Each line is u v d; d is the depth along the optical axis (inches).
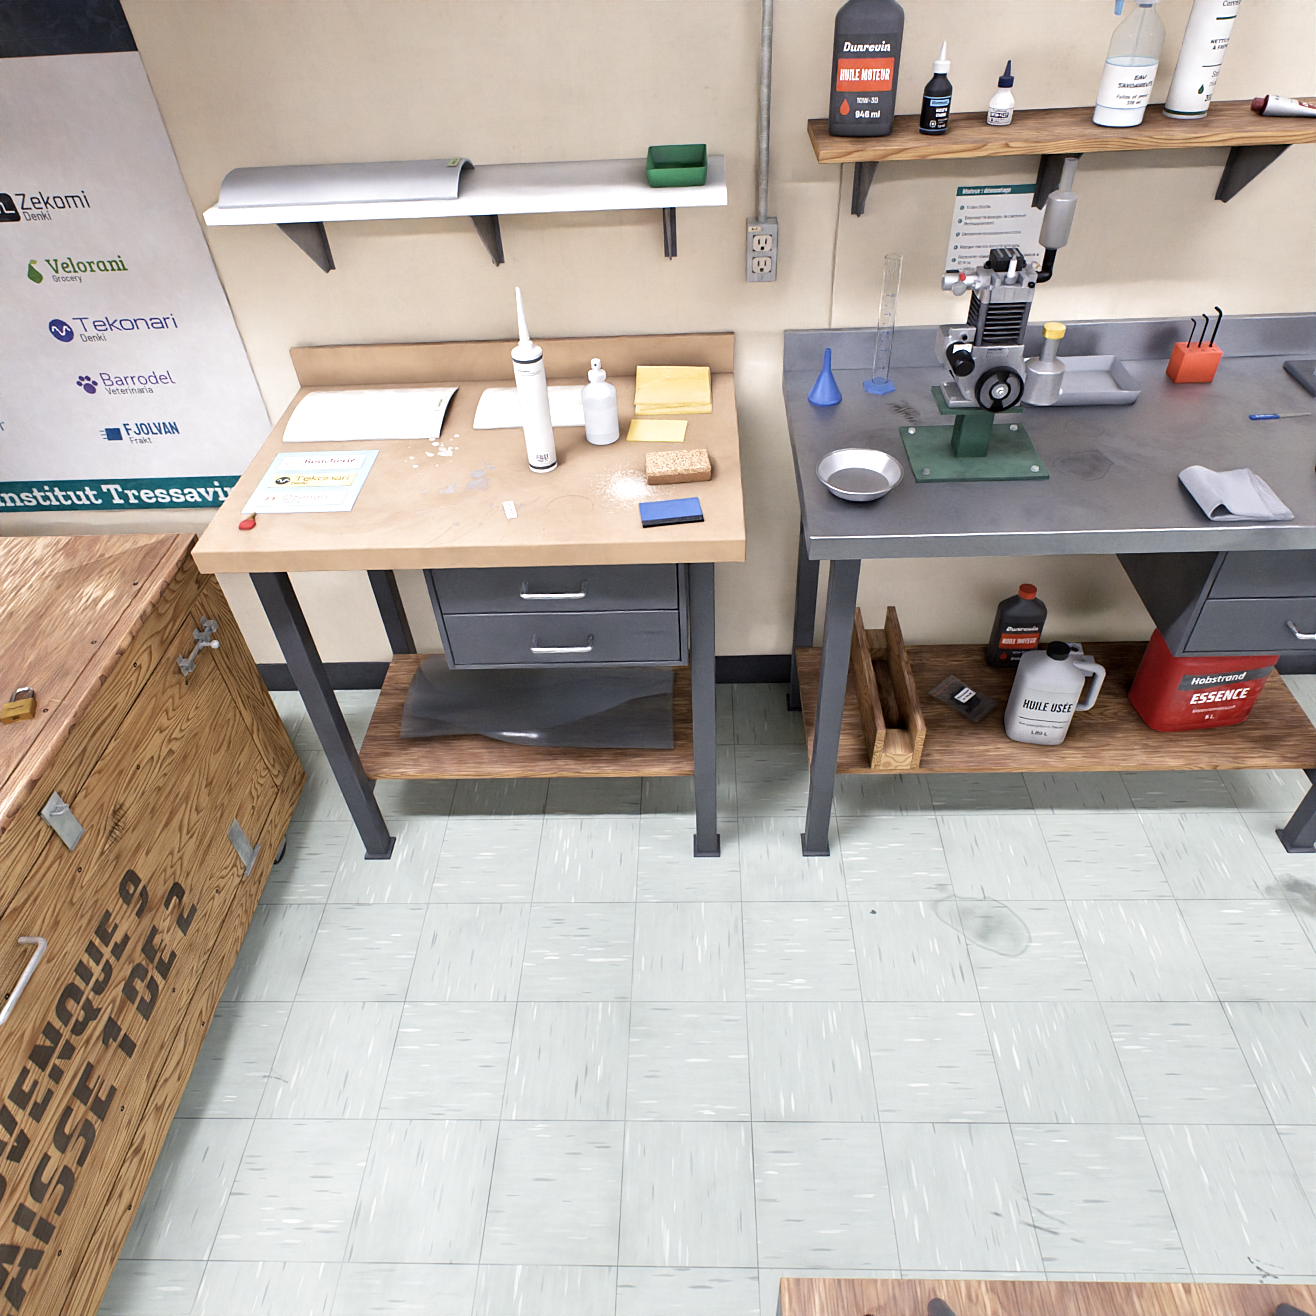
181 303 73.49
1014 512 59.24
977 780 88.63
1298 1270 58.66
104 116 64.71
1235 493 58.84
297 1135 67.43
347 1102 69.01
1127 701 83.42
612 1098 68.36
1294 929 75.83
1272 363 72.42
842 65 57.46
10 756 52.33
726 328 74.03
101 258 71.21
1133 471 62.10
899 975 74.43
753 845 84.29
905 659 81.85
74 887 54.48
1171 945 75.28
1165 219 67.85
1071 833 83.70
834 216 68.24
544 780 91.04
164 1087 63.05
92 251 70.86
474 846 85.60
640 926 78.73
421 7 60.32
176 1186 65.26
